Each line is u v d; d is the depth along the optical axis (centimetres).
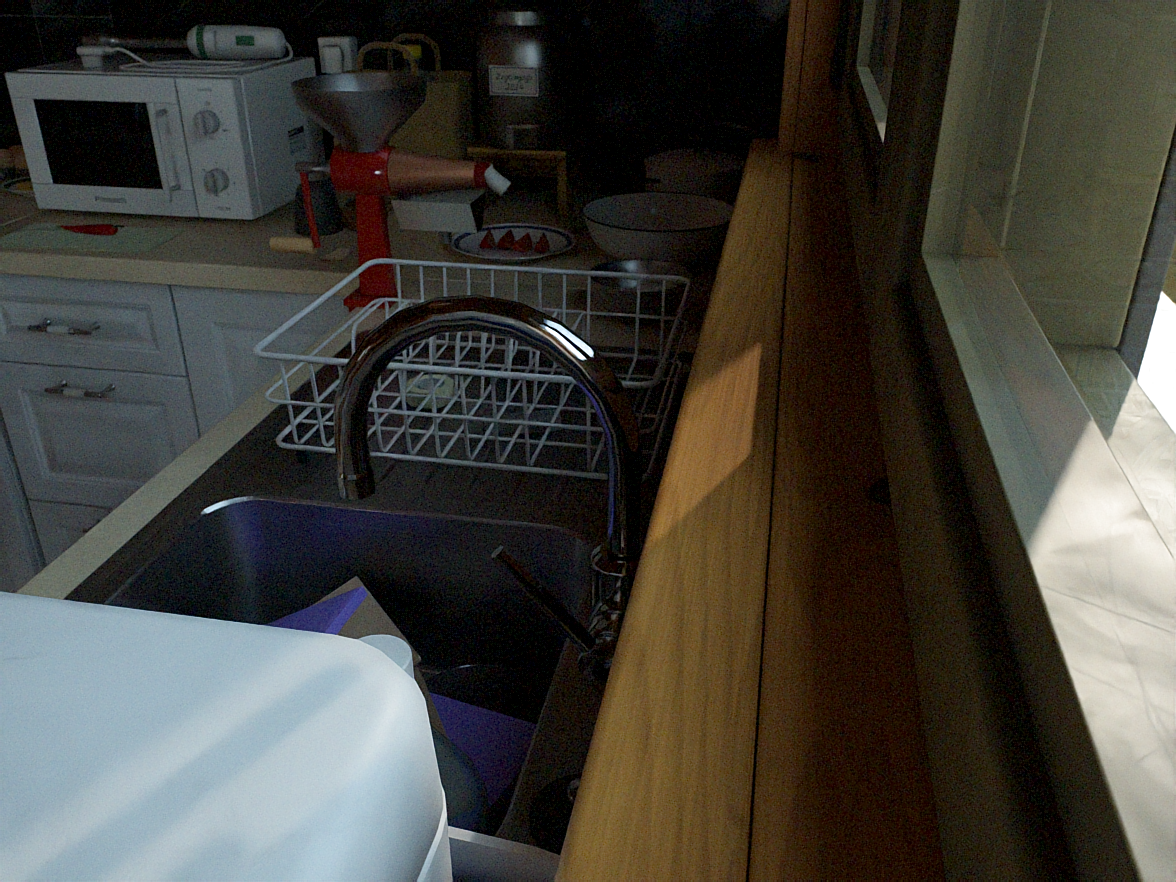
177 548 89.6
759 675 32.5
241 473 99.8
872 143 66.5
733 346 57.0
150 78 173.2
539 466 102.5
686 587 36.1
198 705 28.4
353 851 24.9
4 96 220.6
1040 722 18.3
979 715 19.6
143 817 24.8
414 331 62.9
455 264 121.8
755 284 66.9
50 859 23.7
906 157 40.2
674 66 191.3
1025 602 20.0
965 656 21.3
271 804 25.2
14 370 181.8
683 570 37.1
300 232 177.7
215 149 176.7
